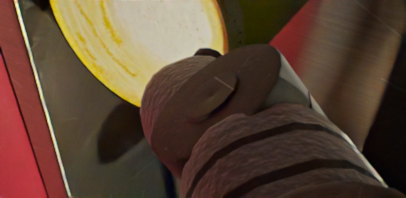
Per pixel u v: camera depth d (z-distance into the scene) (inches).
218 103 2.82
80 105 10.91
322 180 1.98
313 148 2.20
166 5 6.34
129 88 7.76
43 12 9.03
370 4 9.33
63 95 10.31
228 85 2.90
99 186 12.76
